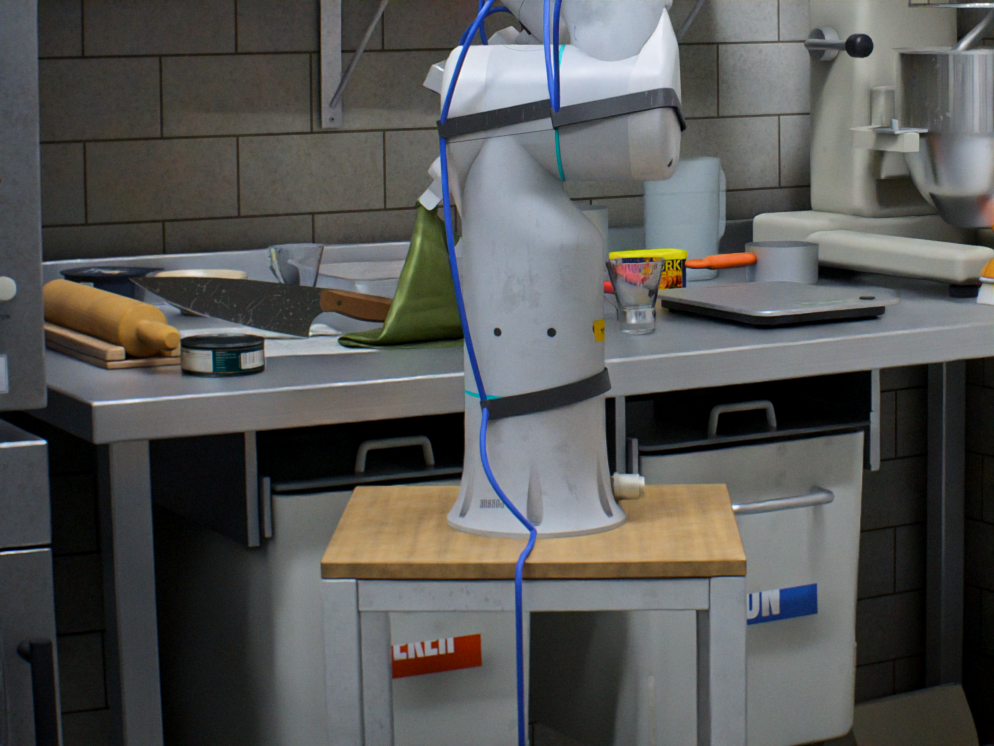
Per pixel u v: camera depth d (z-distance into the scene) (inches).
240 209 126.88
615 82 89.69
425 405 101.54
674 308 120.73
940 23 138.96
